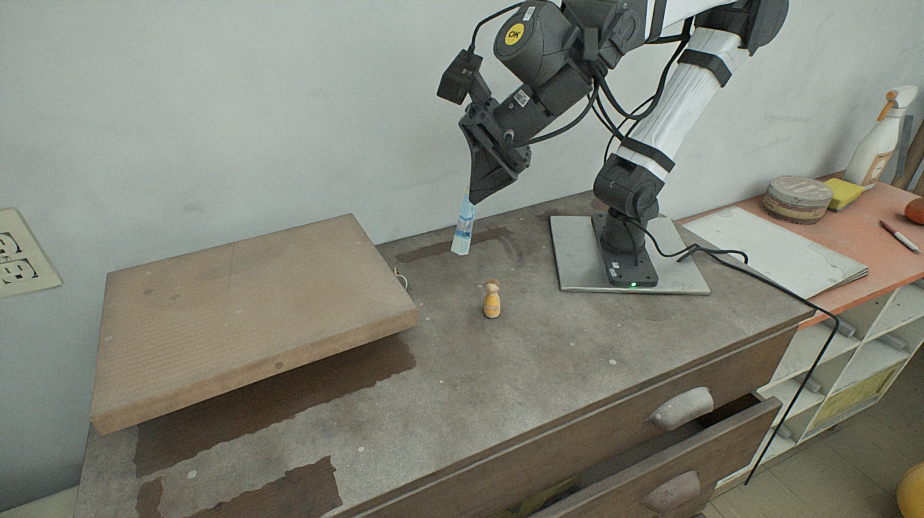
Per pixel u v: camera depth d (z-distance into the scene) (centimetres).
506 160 61.1
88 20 54.4
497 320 68.4
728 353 65.1
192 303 57.3
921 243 106.8
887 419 157.7
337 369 61.7
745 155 115.8
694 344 63.9
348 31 65.7
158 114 61.7
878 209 118.7
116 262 69.0
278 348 51.0
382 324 54.6
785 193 113.1
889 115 116.4
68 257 66.1
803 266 99.1
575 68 53.5
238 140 67.2
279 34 62.6
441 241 85.2
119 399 46.2
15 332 68.4
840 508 135.2
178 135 63.8
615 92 89.9
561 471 62.3
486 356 62.9
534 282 75.2
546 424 54.8
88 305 70.5
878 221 114.4
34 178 60.0
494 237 85.9
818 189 114.3
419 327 67.6
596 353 62.9
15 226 61.3
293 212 75.9
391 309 55.6
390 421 55.2
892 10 110.2
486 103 60.4
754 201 123.5
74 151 60.2
